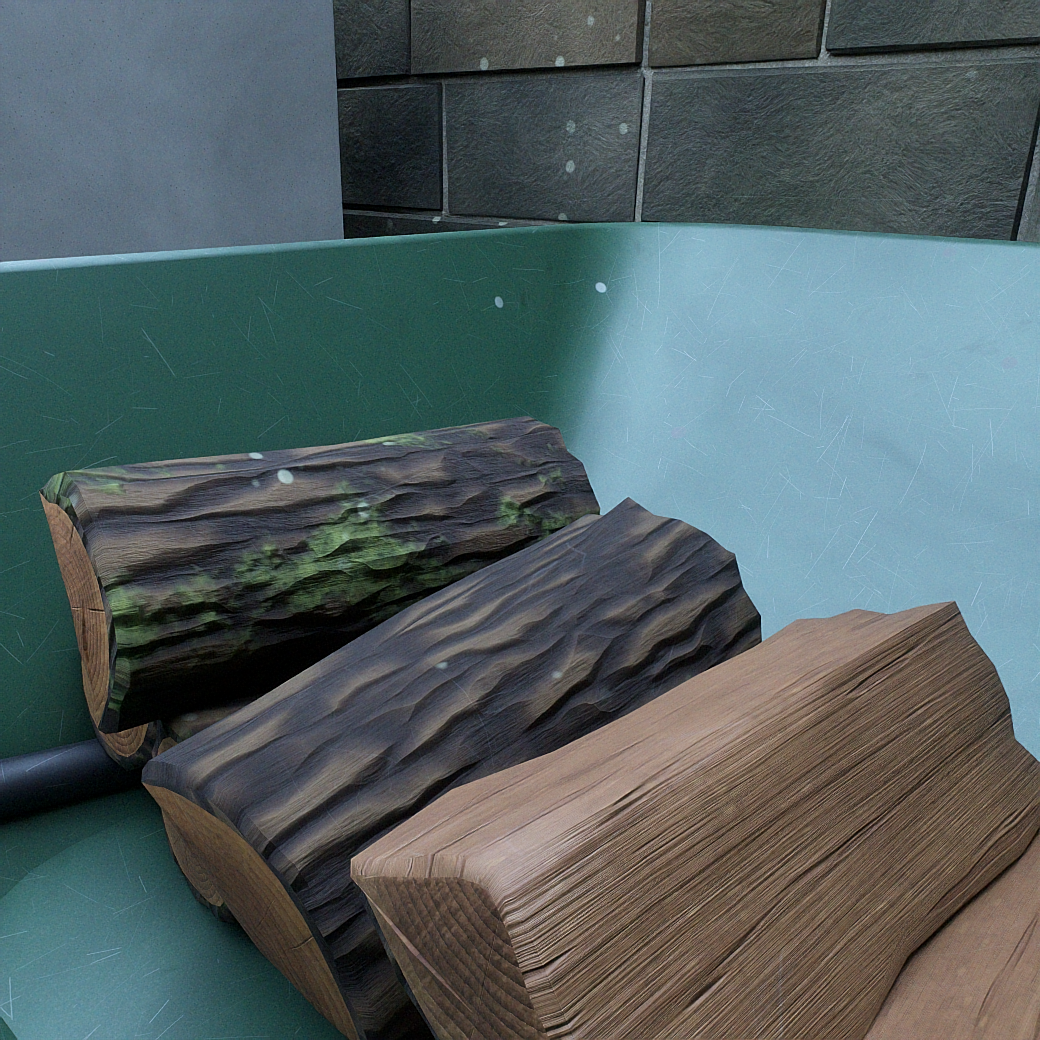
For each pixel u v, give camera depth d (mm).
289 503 408
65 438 473
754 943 252
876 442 637
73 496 359
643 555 428
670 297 777
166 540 363
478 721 335
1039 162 793
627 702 375
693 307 769
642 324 766
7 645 442
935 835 318
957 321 659
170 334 519
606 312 765
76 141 885
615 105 1038
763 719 289
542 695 351
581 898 226
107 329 495
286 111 1037
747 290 761
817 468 646
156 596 351
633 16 990
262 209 1045
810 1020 251
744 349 731
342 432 588
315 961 295
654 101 1005
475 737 331
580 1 1027
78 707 460
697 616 416
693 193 1003
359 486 436
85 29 867
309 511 410
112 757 440
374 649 382
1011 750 371
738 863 262
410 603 437
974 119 811
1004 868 332
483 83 1149
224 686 388
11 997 357
